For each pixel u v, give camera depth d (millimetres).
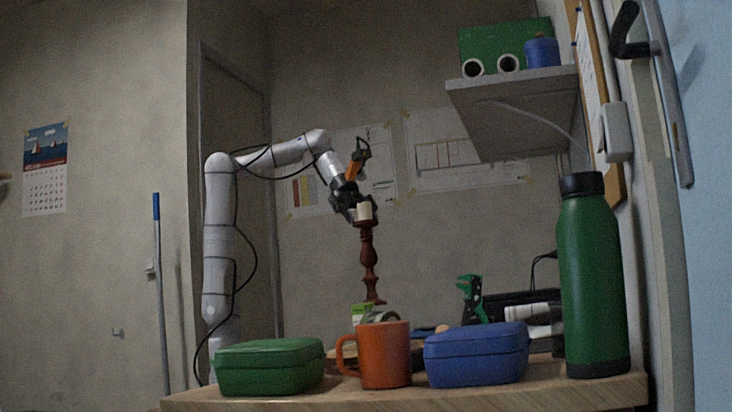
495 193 3035
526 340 937
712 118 488
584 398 742
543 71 1280
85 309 2539
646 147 698
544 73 1279
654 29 624
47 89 2771
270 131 3383
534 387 769
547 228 2943
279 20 3485
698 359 598
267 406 854
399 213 3150
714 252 524
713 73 465
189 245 2436
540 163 2994
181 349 2386
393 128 3218
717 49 443
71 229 2614
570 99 1449
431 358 914
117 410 2434
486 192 3047
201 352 2402
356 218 3206
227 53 2958
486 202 3041
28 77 2824
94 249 2563
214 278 1822
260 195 3186
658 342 710
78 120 2684
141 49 2636
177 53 2577
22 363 2611
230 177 1874
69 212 2629
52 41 2810
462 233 3052
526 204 2986
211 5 2832
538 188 2981
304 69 3399
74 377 2515
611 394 733
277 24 3485
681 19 532
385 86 3260
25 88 2819
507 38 1801
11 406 2605
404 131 3200
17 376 2612
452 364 846
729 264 478
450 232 3069
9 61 2886
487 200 3041
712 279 536
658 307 702
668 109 623
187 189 2472
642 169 734
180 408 890
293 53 3431
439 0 3245
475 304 1623
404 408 803
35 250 2662
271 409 851
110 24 2712
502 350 825
